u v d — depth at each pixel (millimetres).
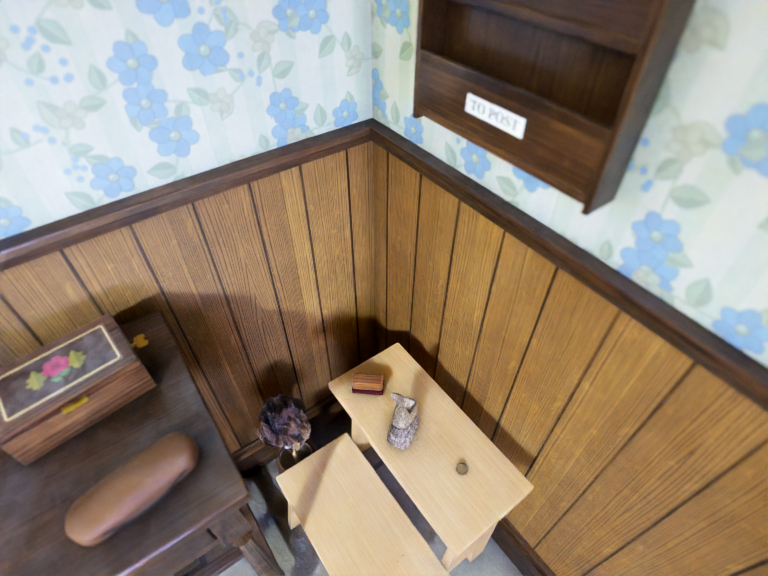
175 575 1099
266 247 852
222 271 823
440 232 799
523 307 698
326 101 746
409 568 900
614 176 451
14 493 533
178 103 609
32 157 542
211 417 611
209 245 773
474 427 855
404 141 760
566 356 664
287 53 659
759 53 335
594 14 374
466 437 841
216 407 1041
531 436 833
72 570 475
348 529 953
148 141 615
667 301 490
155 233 700
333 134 781
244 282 870
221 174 691
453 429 852
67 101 531
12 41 468
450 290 853
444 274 847
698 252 440
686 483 573
